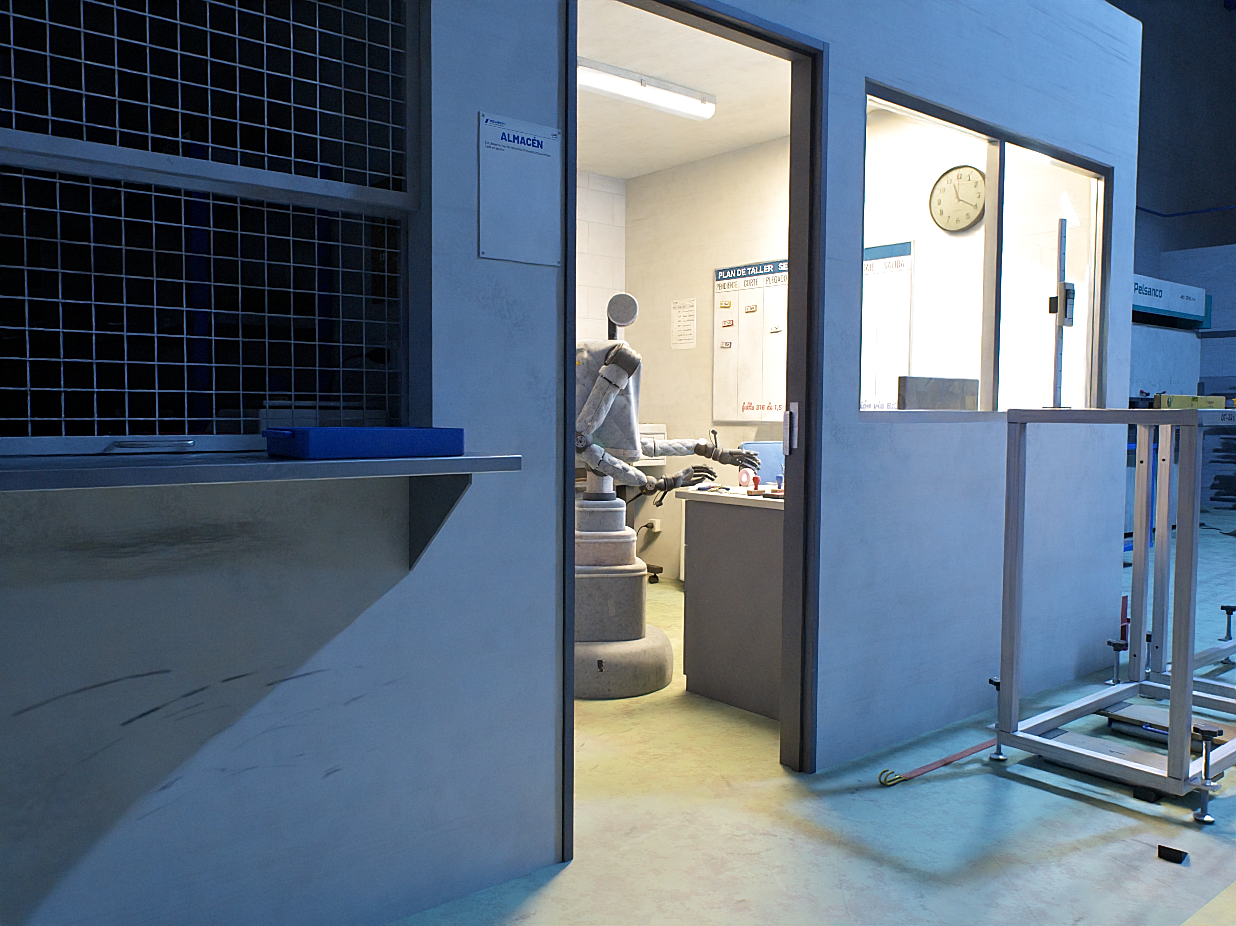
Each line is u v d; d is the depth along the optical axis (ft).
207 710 5.679
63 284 14.057
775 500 10.644
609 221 20.336
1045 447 11.801
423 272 6.559
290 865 6.040
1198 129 39.141
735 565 11.201
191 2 11.690
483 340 6.744
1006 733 9.341
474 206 6.650
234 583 5.744
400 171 7.806
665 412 19.810
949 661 10.670
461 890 6.835
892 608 9.950
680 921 6.537
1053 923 6.546
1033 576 11.760
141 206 10.081
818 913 6.654
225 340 10.413
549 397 7.119
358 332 8.479
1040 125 11.377
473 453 6.202
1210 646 14.367
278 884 5.997
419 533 6.337
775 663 10.778
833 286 9.117
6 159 5.239
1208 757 8.156
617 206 20.453
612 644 11.738
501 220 6.784
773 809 8.383
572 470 7.250
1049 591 12.029
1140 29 12.900
